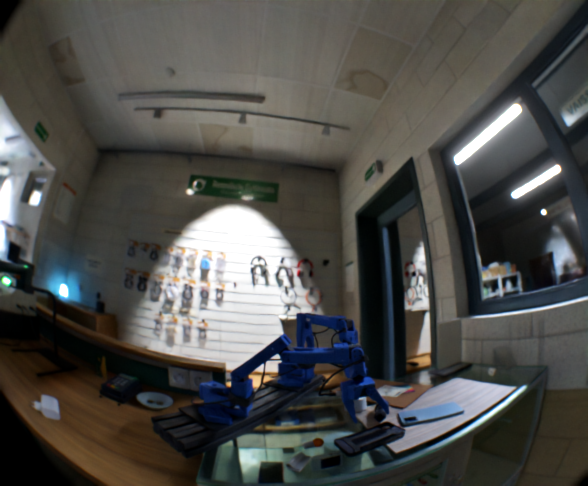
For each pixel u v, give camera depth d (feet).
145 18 2.900
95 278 5.326
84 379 0.972
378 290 6.596
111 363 1.539
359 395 1.129
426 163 4.168
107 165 6.878
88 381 0.991
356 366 1.201
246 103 6.137
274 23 3.913
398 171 5.134
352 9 3.635
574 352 1.013
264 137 7.630
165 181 7.537
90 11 1.810
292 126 7.191
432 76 3.908
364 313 6.217
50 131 3.332
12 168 3.941
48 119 3.066
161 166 7.687
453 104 3.384
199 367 1.834
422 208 4.182
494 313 2.547
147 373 1.695
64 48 2.162
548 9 1.064
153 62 4.149
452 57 3.258
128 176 7.085
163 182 7.497
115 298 5.422
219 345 6.069
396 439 1.004
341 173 9.399
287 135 7.595
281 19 3.835
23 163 4.557
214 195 7.925
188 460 0.689
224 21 3.658
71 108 4.147
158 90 5.065
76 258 5.194
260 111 6.490
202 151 8.074
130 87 4.626
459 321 2.592
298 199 8.829
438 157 4.155
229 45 4.287
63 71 2.799
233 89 5.593
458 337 2.498
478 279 3.071
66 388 0.612
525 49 1.761
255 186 8.516
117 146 6.914
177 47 3.977
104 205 6.345
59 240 4.446
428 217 4.012
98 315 4.187
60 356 0.983
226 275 7.001
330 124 7.142
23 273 0.699
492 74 2.442
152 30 3.283
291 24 3.976
